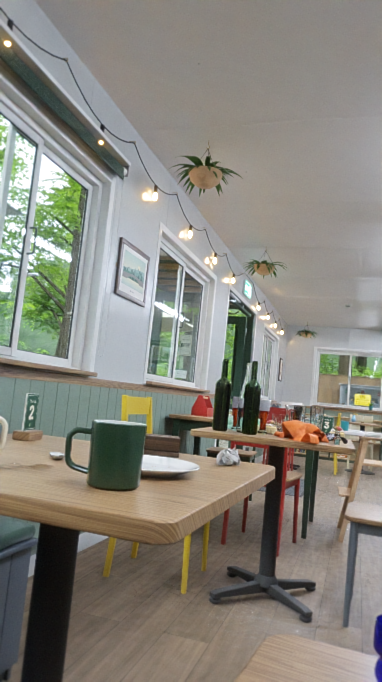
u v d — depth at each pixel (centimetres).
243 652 190.8
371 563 321.1
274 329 884.7
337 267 591.1
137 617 211.8
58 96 237.2
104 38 243.0
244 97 279.2
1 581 149.7
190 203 432.6
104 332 302.2
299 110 286.4
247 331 722.4
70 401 270.2
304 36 229.0
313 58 242.8
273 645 97.2
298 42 233.2
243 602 238.6
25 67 210.3
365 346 996.0
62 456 98.9
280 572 286.7
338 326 999.8
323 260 568.9
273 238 510.4
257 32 229.4
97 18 230.3
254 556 312.0
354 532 225.8
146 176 345.1
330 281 658.2
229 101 284.3
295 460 900.7
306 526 365.0
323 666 91.1
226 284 560.8
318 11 213.9
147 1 217.5
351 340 1004.7
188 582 257.4
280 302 822.5
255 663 89.8
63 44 245.6
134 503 67.4
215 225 488.8
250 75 260.0
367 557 333.7
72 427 273.7
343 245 511.0
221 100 284.1
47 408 250.6
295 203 417.5
